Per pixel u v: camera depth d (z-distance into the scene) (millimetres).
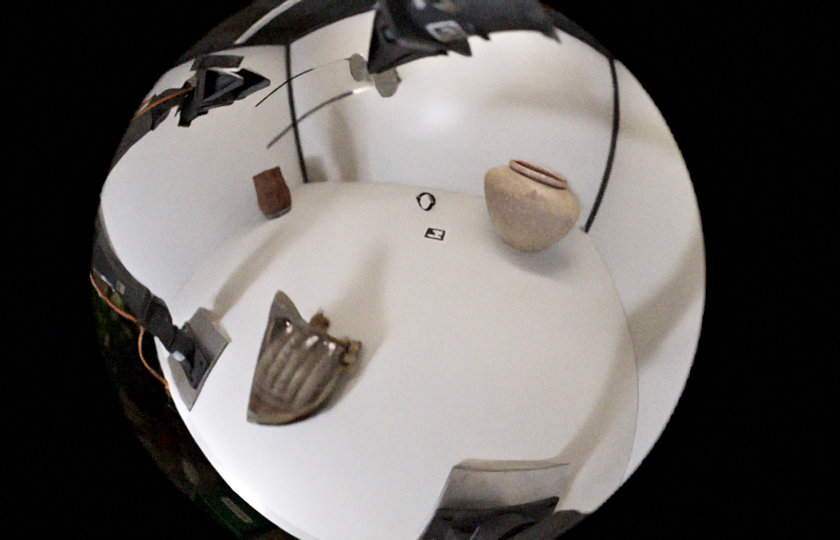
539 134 393
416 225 502
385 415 204
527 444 147
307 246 458
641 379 108
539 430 157
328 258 421
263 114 466
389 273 381
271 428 173
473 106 425
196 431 115
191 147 257
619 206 290
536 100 314
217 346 245
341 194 687
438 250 427
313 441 171
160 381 440
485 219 526
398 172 695
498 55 248
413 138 578
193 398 155
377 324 303
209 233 457
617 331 225
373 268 393
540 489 79
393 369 250
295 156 735
